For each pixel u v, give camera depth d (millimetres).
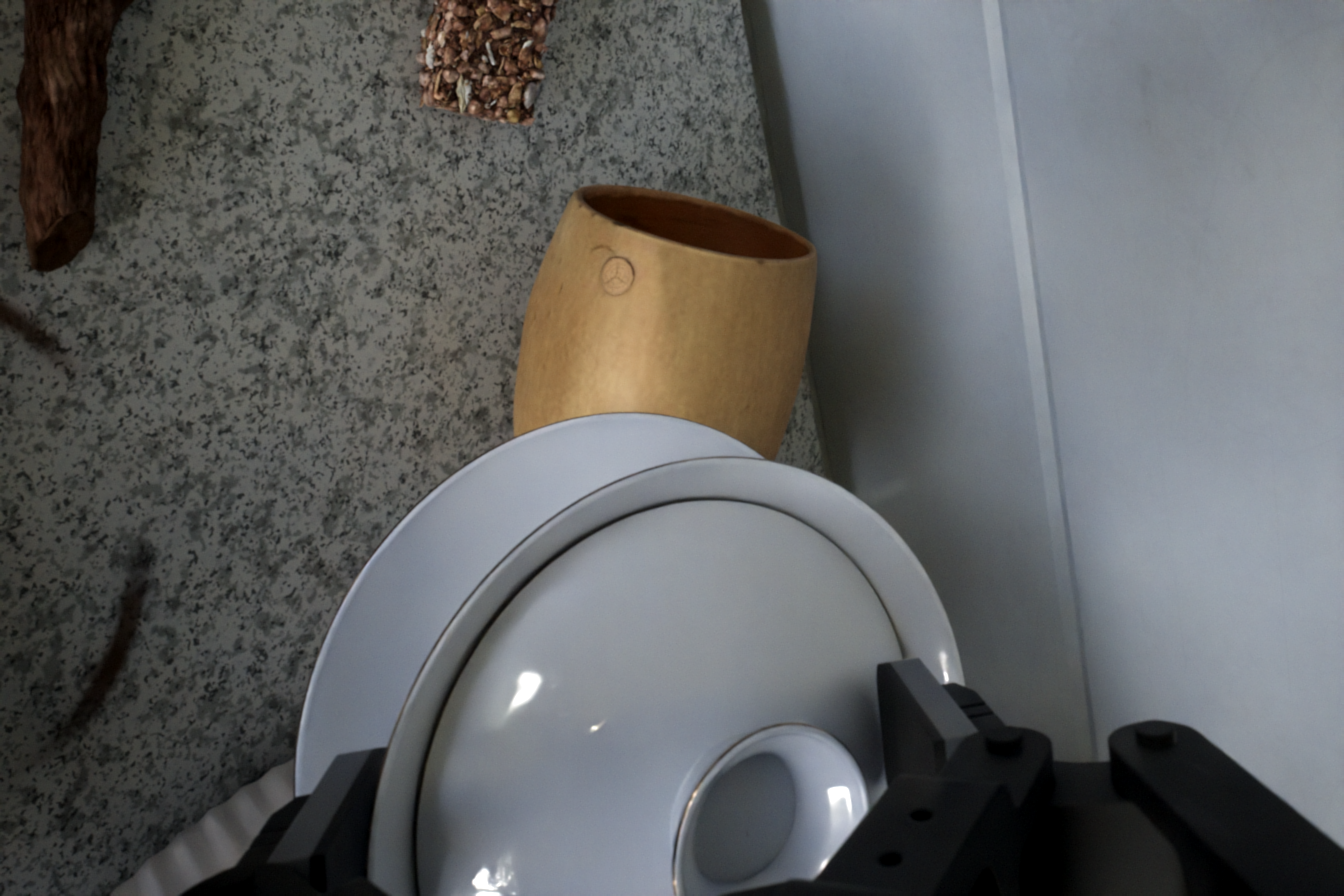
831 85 471
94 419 314
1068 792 141
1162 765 134
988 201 426
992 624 495
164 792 332
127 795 326
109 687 320
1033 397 439
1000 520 472
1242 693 406
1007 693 501
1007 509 467
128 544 322
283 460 349
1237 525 386
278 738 354
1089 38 374
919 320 473
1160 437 399
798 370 372
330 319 357
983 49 407
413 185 372
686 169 449
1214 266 364
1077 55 379
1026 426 446
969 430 470
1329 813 393
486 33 367
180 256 326
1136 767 134
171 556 329
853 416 524
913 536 518
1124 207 383
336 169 355
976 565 492
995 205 424
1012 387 445
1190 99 353
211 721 340
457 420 388
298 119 346
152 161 319
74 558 313
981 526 482
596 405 341
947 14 415
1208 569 401
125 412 319
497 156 392
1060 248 408
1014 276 428
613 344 338
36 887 311
